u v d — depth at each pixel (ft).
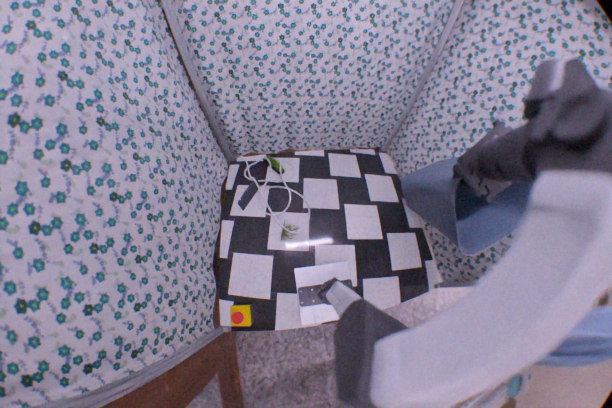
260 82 1.473
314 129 2.274
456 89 1.032
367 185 2.308
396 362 0.216
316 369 3.001
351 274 1.707
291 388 2.715
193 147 1.490
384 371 0.214
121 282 0.527
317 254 1.823
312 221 2.022
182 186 1.240
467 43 0.628
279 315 1.492
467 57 0.722
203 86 1.405
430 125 1.584
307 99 1.776
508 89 0.486
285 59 1.310
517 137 0.165
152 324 0.644
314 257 1.806
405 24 0.852
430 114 1.526
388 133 2.431
